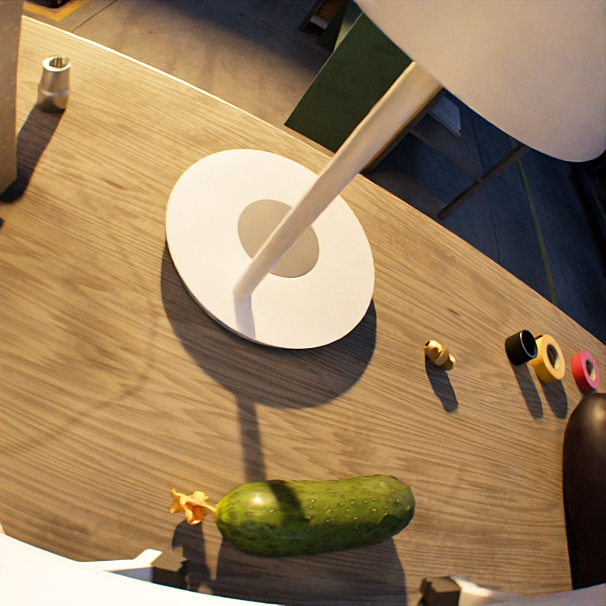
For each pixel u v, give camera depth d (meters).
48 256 0.260
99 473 0.221
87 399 0.236
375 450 0.324
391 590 0.273
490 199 2.482
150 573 0.106
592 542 0.343
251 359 0.307
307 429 0.304
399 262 0.438
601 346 0.647
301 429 0.301
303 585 0.247
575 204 3.620
